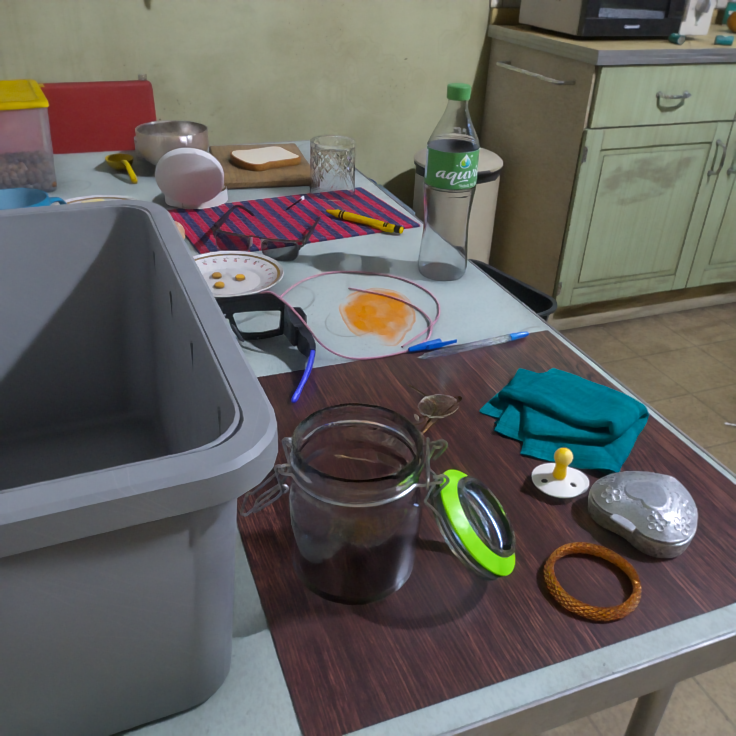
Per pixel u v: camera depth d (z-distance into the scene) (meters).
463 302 0.915
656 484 0.570
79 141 1.703
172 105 2.187
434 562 0.533
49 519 0.286
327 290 0.932
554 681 0.452
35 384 0.626
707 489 0.615
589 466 0.628
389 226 1.110
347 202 1.228
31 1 1.932
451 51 2.412
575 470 0.624
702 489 0.615
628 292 2.423
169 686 0.403
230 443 0.323
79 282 0.604
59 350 0.622
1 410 0.624
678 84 2.078
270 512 0.572
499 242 2.592
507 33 2.310
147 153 1.295
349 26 2.255
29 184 1.207
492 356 0.798
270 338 0.817
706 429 1.998
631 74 2.006
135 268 0.610
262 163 1.320
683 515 0.547
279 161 1.341
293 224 1.127
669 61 2.019
